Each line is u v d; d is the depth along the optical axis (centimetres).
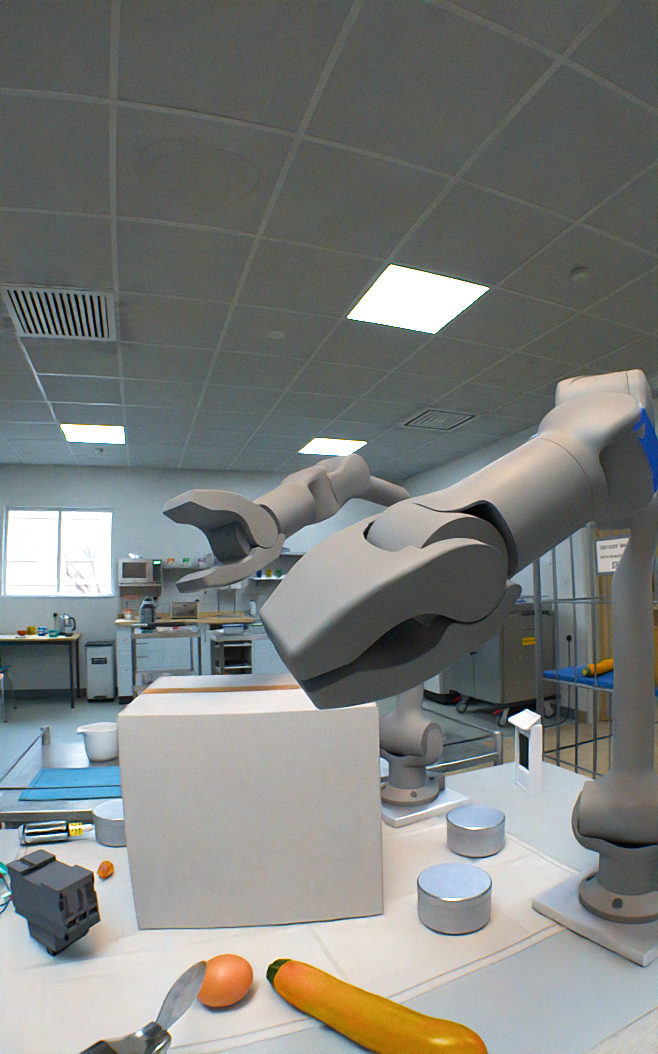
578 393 38.8
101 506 611.0
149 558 626.2
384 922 53.5
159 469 640.7
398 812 81.3
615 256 224.5
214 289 253.7
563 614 462.6
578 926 48.0
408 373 372.7
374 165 173.2
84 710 512.9
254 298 265.0
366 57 127.4
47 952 44.5
